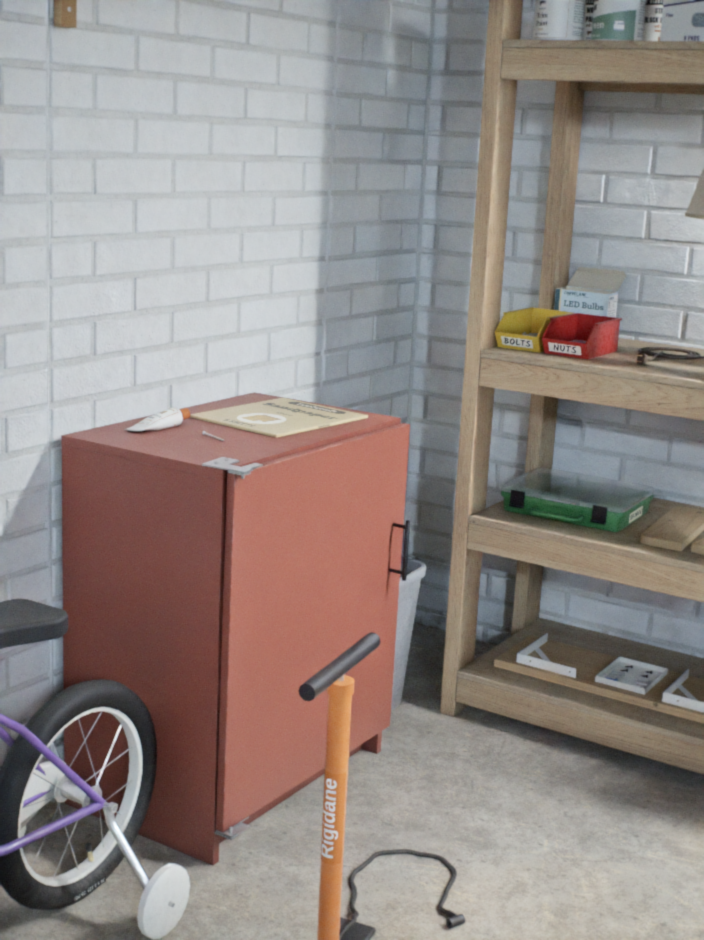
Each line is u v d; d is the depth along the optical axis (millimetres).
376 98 3204
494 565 3542
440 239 3452
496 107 2784
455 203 3410
